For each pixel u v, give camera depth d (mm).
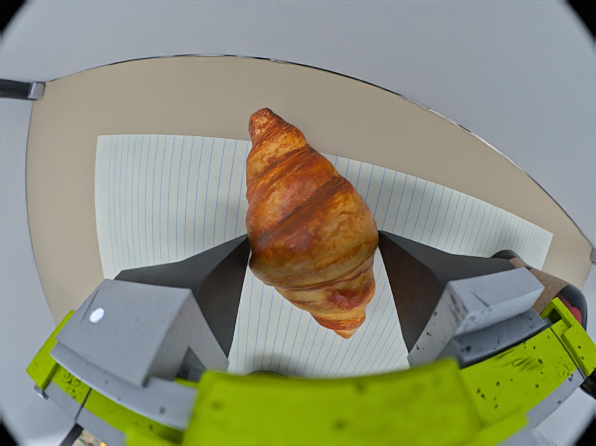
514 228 109
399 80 81
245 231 121
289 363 148
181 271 61
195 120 106
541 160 69
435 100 84
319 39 67
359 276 95
